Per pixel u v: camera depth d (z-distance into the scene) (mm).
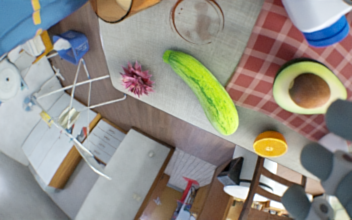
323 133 180
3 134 1280
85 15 984
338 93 94
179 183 5032
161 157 2304
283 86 131
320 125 174
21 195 1046
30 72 1713
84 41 1224
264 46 143
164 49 210
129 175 2036
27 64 1558
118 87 349
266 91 189
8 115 1384
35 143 2046
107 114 2701
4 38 107
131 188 1928
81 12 962
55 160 2028
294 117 194
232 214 1890
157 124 2053
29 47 934
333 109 50
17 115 1648
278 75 125
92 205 1624
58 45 1203
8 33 112
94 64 1571
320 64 90
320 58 111
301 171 293
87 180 2495
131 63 262
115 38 225
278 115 209
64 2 231
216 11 136
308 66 99
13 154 1607
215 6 132
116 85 346
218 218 1241
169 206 5359
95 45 1287
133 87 290
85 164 2679
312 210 55
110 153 2550
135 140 2387
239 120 262
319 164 62
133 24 190
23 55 1368
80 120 2640
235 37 153
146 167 2163
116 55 260
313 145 72
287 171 1604
